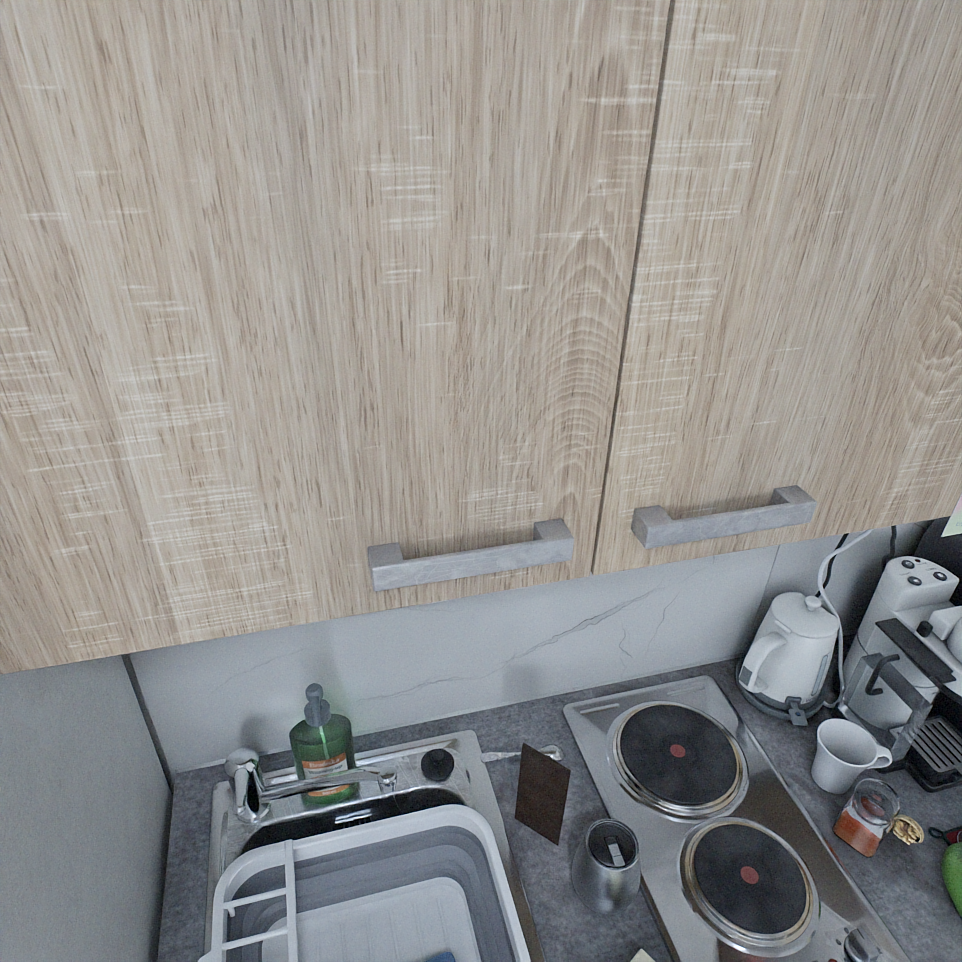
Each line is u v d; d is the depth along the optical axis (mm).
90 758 768
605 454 582
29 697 636
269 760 1112
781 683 1166
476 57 403
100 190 390
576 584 1104
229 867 914
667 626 1219
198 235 415
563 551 587
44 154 374
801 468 651
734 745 1138
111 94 368
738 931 900
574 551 632
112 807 817
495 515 586
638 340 532
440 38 393
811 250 529
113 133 377
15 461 458
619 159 455
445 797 1088
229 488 509
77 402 448
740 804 1058
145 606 544
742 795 1068
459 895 1010
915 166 514
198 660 987
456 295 476
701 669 1289
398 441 524
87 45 355
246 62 376
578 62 418
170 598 546
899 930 921
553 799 962
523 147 436
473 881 972
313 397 488
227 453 494
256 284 438
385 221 438
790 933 898
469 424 533
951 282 580
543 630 1141
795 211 508
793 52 448
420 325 480
